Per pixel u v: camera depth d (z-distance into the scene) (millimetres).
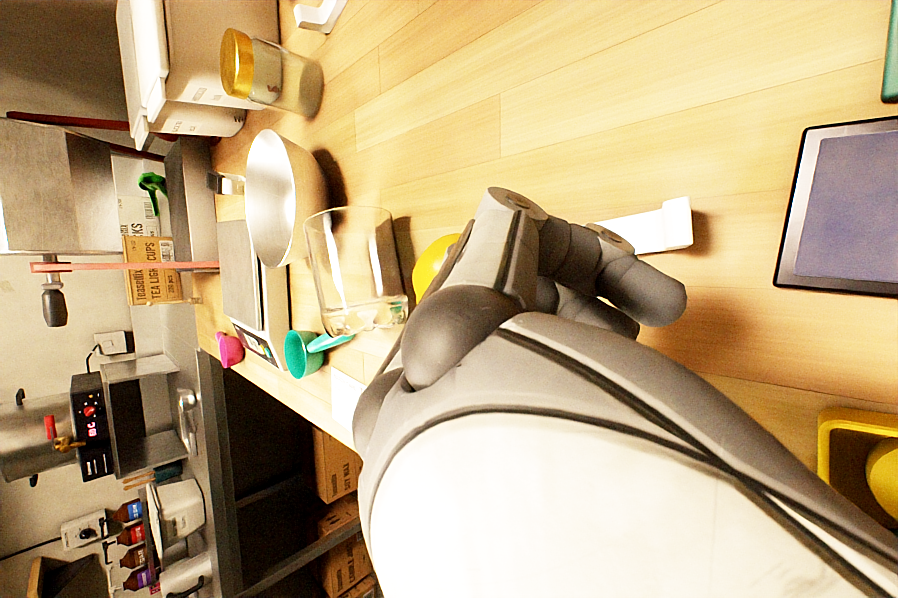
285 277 523
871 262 132
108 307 1427
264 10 453
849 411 142
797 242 147
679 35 174
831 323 148
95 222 660
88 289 1383
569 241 89
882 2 131
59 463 1152
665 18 177
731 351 172
